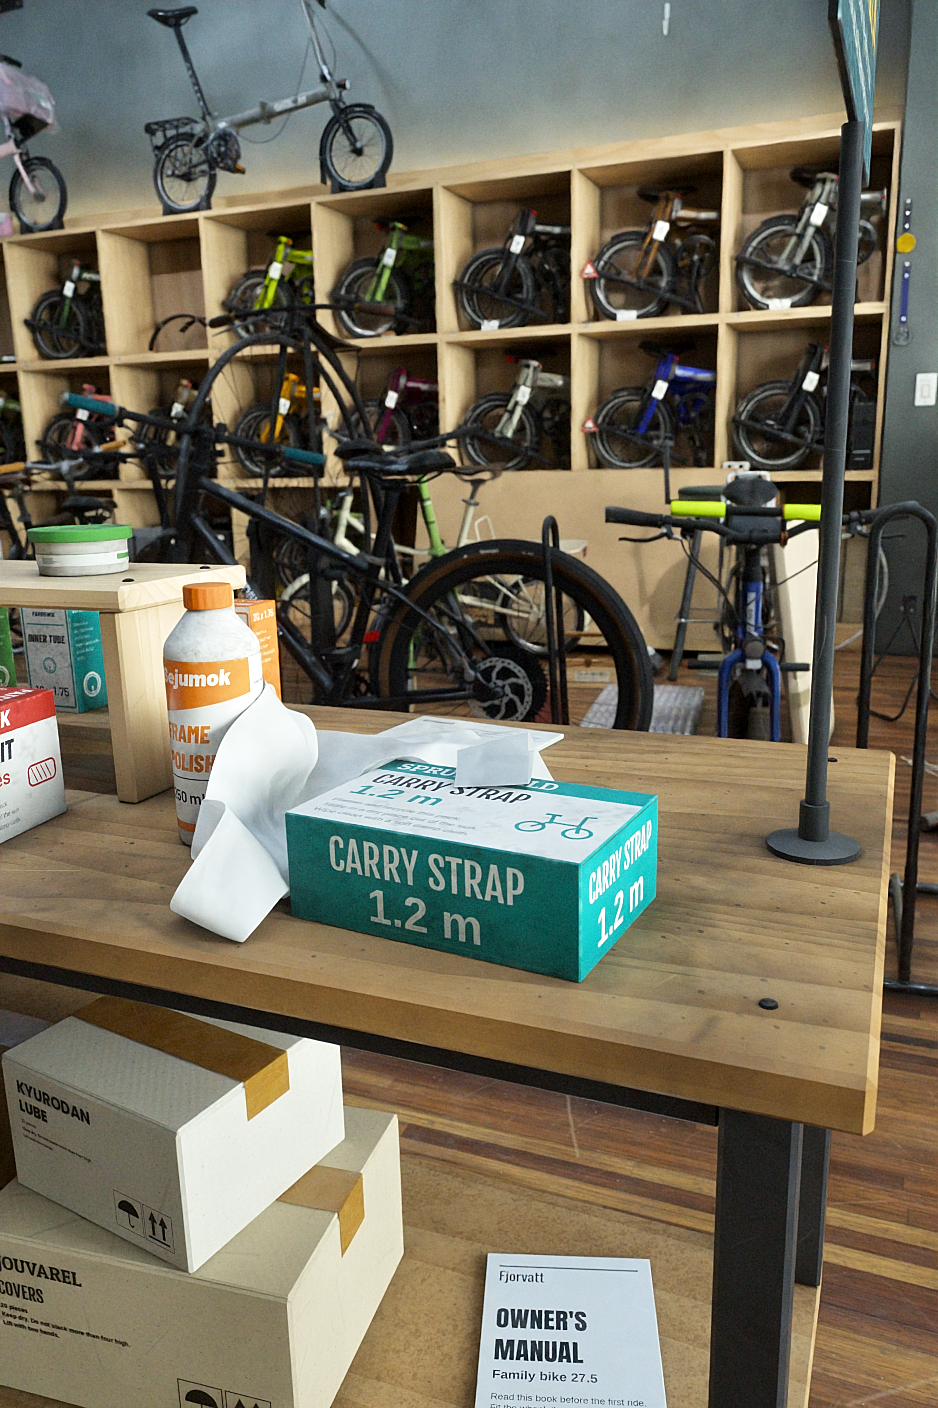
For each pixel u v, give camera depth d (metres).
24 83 5.555
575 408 4.785
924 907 2.006
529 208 4.784
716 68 4.618
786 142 4.233
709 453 4.743
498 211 5.105
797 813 0.711
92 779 0.823
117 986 0.604
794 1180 0.463
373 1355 0.861
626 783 0.784
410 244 5.069
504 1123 1.382
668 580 4.508
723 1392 0.499
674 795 0.754
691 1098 0.439
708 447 4.734
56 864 0.648
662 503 4.530
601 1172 1.284
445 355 4.974
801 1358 0.849
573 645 4.487
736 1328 0.489
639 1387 0.820
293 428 5.489
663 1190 1.250
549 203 5.004
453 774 0.612
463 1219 1.013
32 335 6.002
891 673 4.109
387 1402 0.818
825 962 0.503
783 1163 0.461
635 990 0.481
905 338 4.183
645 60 4.719
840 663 4.323
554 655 2.303
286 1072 0.819
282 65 5.370
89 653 1.050
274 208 5.150
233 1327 0.753
